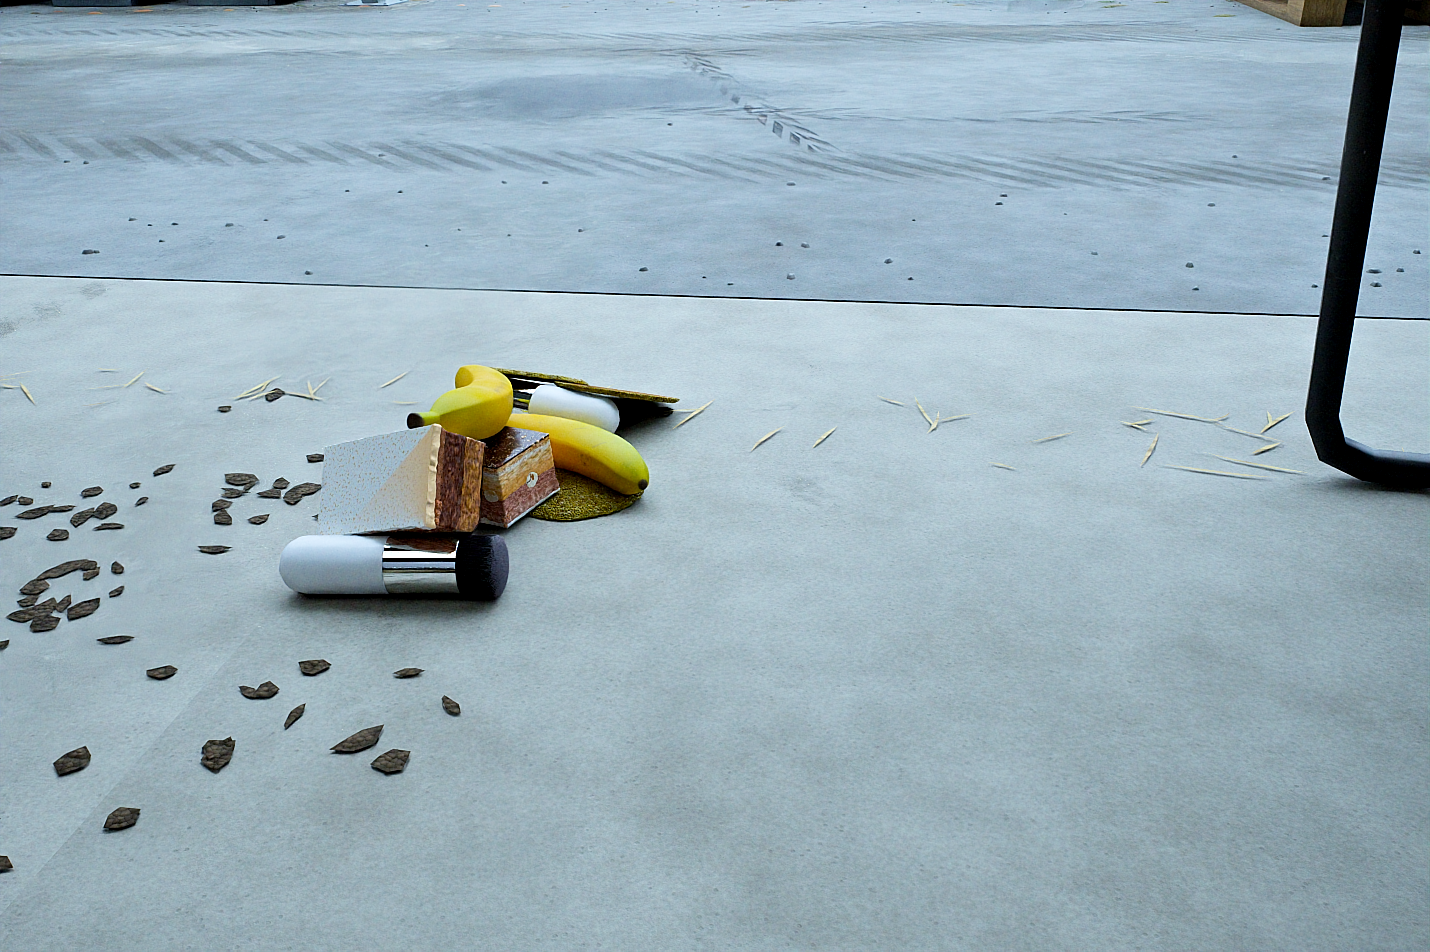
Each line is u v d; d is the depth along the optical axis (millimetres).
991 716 572
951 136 1843
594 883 481
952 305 1125
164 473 826
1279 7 3261
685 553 715
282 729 572
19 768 550
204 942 457
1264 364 972
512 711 582
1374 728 559
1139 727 563
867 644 627
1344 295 722
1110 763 540
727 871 485
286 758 553
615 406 854
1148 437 851
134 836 509
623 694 592
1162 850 492
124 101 2294
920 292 1156
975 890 474
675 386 952
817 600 666
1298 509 751
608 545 726
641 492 782
